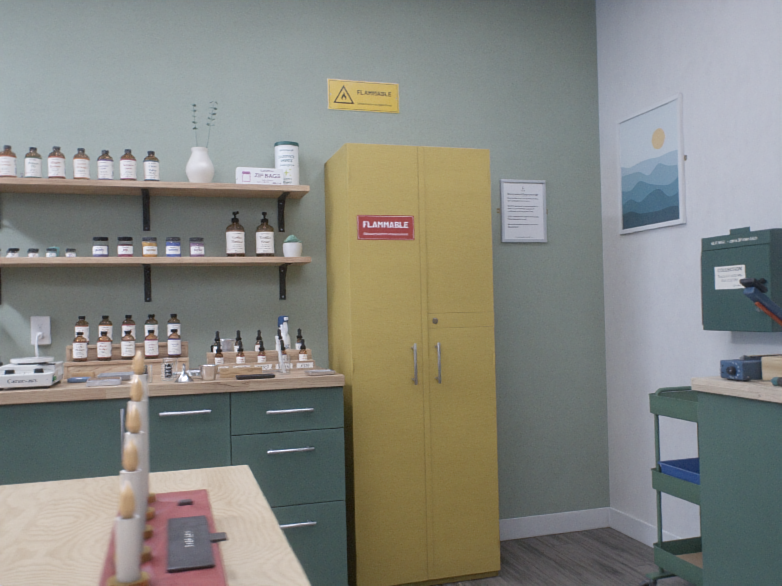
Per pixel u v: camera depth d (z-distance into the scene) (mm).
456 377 2983
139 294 3048
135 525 624
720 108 2901
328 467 2581
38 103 2951
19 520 971
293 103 3256
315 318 3264
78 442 2344
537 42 3621
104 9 3032
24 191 2888
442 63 3470
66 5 2989
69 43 2990
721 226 2908
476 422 3005
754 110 2734
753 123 2740
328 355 3270
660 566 2744
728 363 2113
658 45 3258
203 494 943
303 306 3249
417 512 2922
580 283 3663
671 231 3197
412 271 2937
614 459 3640
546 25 3638
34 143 2943
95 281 2999
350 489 2912
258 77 3213
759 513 1997
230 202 3166
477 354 3013
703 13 2983
